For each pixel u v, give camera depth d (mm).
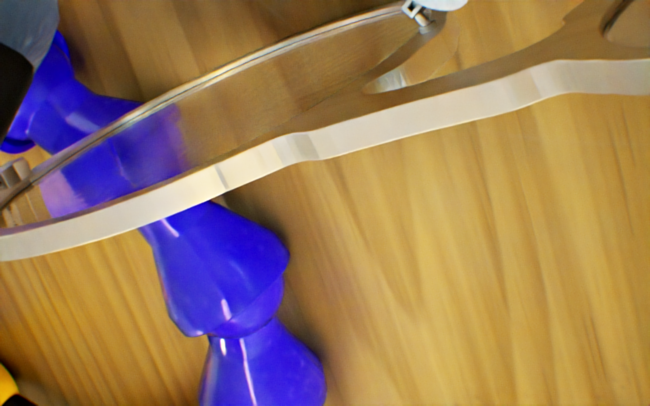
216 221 178
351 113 114
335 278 185
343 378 196
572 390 176
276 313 183
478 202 166
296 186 179
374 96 115
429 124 108
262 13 165
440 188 168
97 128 173
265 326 183
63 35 184
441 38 128
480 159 162
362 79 124
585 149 154
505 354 178
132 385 223
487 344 179
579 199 158
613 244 160
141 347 215
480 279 173
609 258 161
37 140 178
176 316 179
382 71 123
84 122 174
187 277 176
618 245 159
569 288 167
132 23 176
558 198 160
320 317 191
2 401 229
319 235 182
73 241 127
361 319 188
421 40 128
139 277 205
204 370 190
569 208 160
